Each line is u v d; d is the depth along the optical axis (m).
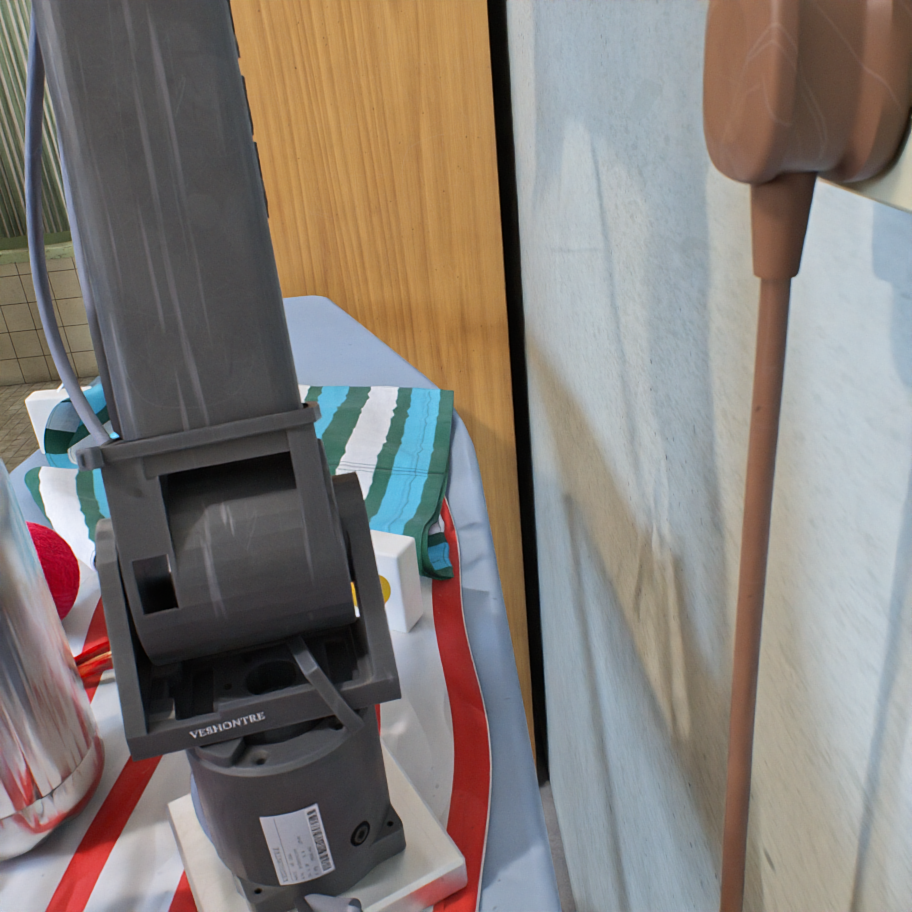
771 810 0.357
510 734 0.357
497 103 1.134
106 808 0.341
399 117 0.965
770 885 0.369
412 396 0.691
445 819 0.320
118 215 0.238
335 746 0.259
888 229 0.221
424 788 0.334
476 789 0.332
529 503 1.278
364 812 0.277
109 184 0.237
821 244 0.259
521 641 1.289
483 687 0.384
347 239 1.021
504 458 1.156
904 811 0.245
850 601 0.265
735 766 0.238
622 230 0.511
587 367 0.676
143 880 0.310
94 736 0.339
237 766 0.254
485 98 0.961
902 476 0.227
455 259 1.037
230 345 0.246
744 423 0.341
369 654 0.269
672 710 0.513
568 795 1.163
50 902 0.305
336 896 0.280
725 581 0.386
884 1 0.146
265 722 0.258
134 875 0.312
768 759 0.354
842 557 0.267
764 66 0.151
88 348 3.471
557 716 1.198
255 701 0.255
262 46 0.928
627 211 0.494
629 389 0.537
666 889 0.586
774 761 0.348
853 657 0.267
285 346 0.252
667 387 0.448
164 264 0.241
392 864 0.288
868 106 0.153
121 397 0.244
